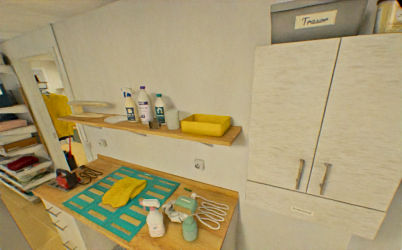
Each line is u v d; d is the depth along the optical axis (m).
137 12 1.036
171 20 0.958
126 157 1.622
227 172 1.150
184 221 0.889
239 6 0.787
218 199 1.168
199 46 0.938
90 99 1.564
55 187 1.357
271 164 0.710
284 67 0.568
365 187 0.583
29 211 2.316
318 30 0.531
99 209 1.122
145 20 1.031
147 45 1.087
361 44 0.467
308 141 0.614
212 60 0.933
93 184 1.389
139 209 1.113
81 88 1.568
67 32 1.388
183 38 0.963
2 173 2.722
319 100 0.556
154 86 1.176
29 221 2.151
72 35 1.373
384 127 0.506
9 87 2.305
